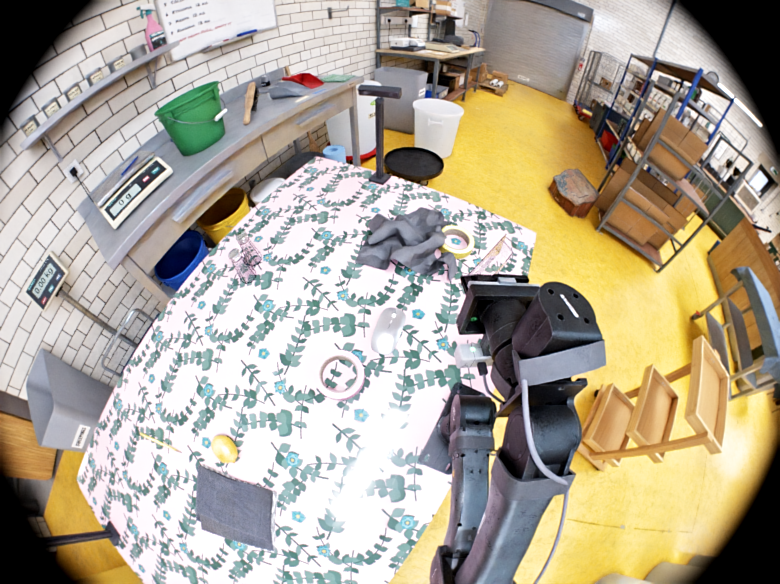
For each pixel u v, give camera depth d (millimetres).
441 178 2081
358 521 400
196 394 513
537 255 1682
